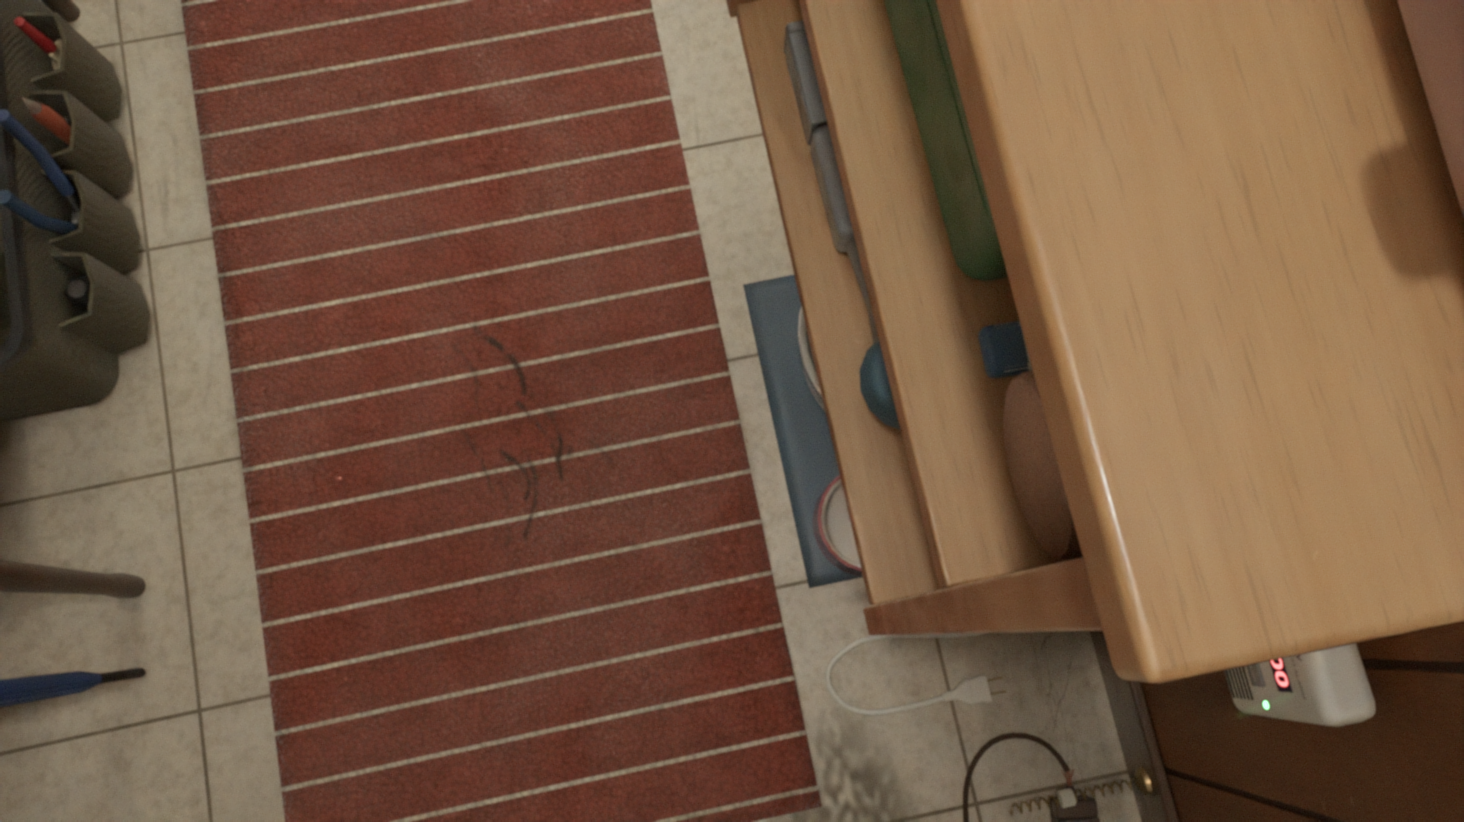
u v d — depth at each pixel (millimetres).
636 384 1120
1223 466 202
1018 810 1050
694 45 1197
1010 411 395
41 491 1103
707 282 1141
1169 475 201
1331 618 197
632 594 1080
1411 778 624
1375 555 199
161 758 1056
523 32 1193
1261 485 201
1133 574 198
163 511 1100
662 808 1043
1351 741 676
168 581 1087
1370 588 198
